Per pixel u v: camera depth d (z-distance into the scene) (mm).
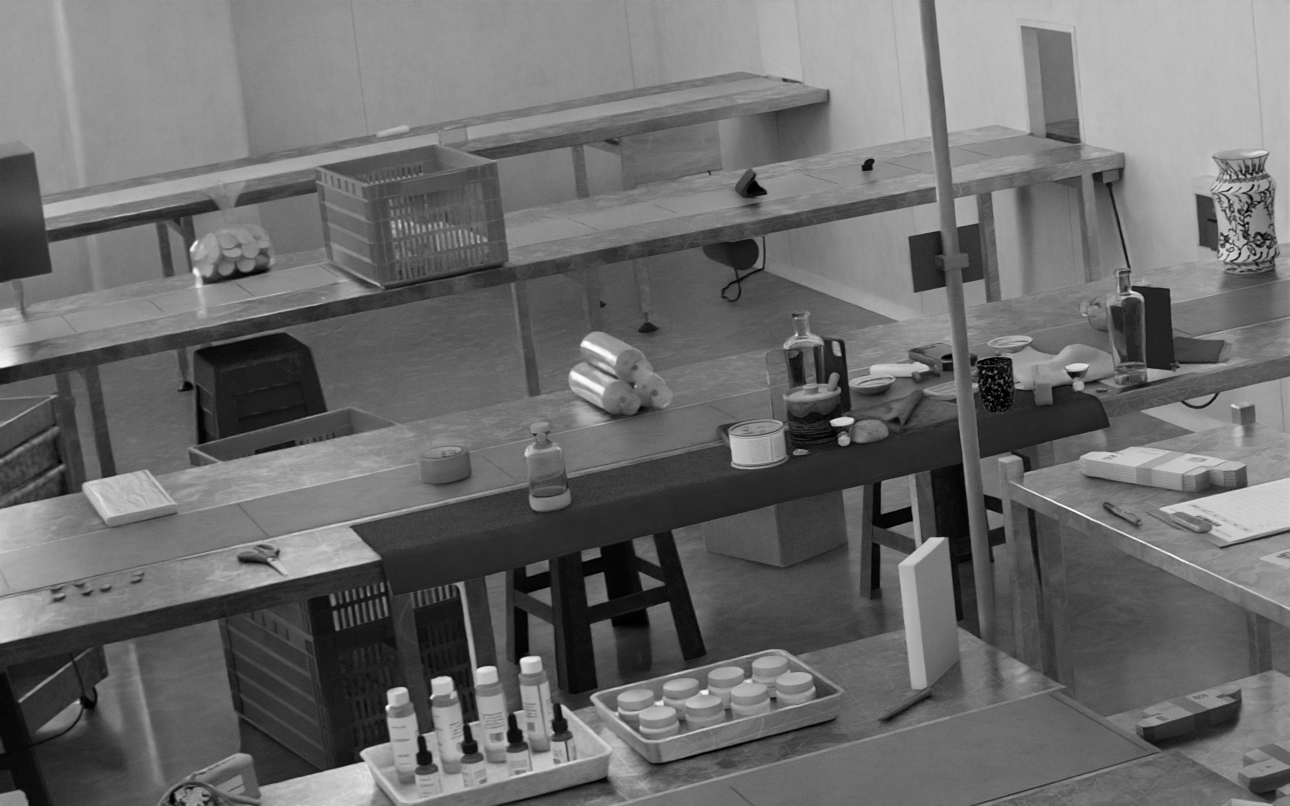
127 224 9075
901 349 6133
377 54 11063
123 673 6889
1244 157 6575
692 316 10286
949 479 7072
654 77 11617
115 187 9686
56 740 6442
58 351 7018
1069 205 8654
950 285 4169
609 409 5807
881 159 8546
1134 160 8231
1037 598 6837
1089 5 8288
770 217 7803
